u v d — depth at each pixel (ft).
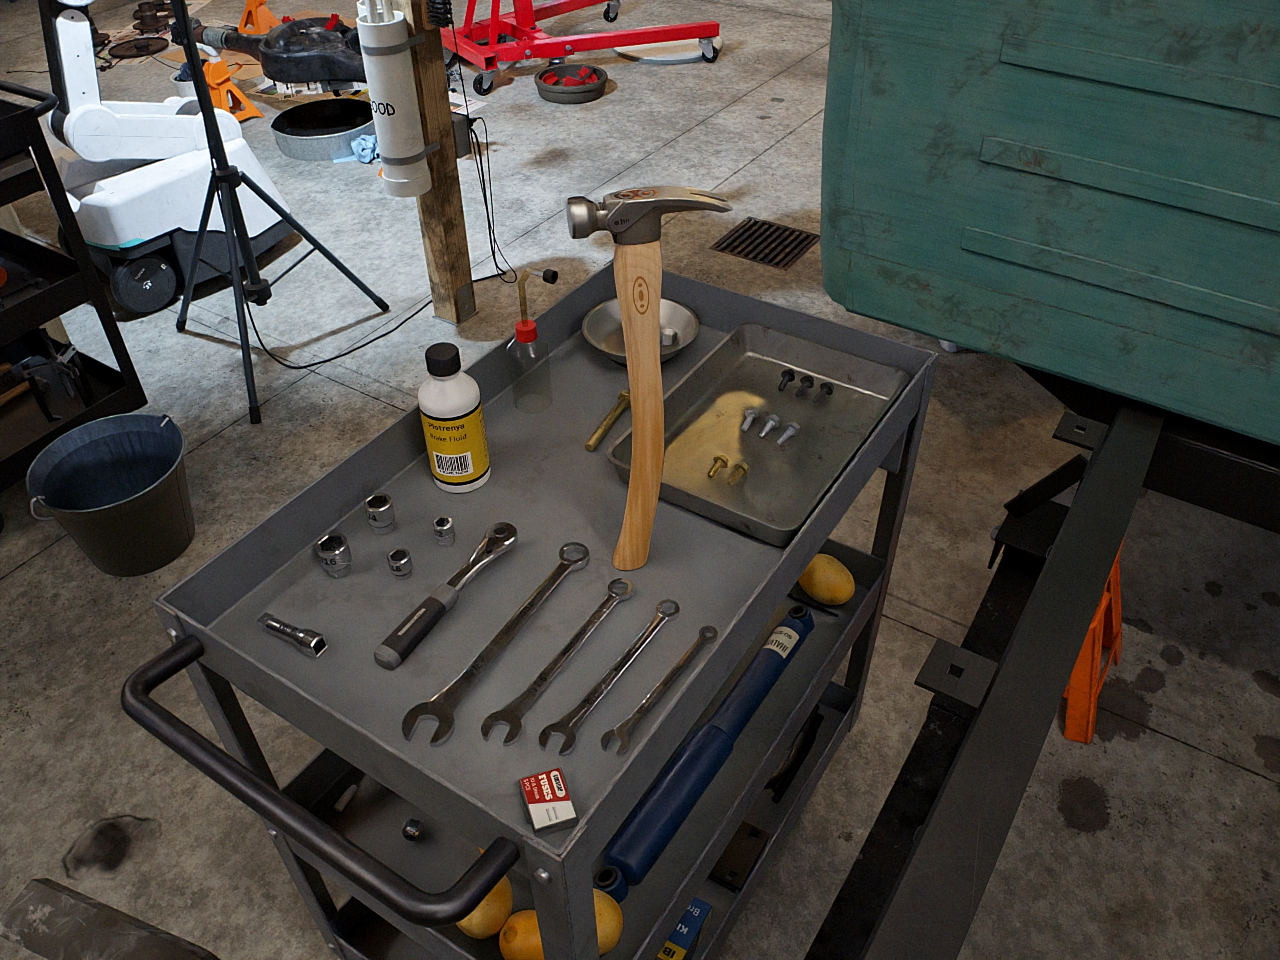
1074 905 4.988
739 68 14.821
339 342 9.134
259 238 10.058
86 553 6.751
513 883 3.637
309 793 3.851
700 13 17.093
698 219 10.944
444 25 7.496
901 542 7.041
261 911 5.025
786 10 17.204
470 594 3.179
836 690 5.306
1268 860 5.135
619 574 3.239
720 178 11.769
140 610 6.626
